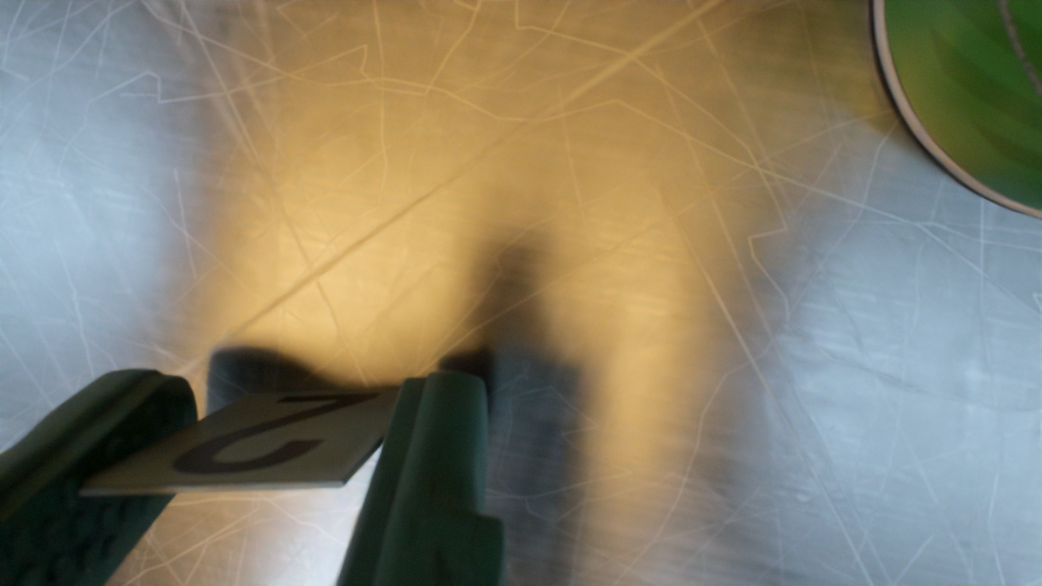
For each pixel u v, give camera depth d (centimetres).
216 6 10.6
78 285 11.2
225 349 11.1
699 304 10.4
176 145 10.8
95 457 7.6
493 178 10.4
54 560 6.9
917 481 10.3
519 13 10.2
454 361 10.8
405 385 9.1
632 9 10.0
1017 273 9.9
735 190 10.1
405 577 5.5
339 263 10.8
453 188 10.5
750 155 10.1
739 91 10.0
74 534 7.2
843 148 9.9
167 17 10.6
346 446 8.0
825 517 10.5
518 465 10.9
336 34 10.4
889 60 9.5
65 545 7.1
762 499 10.6
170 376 9.3
